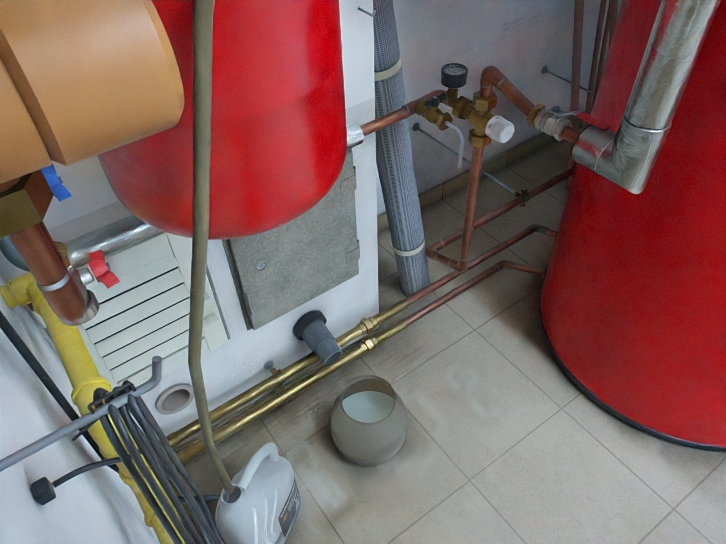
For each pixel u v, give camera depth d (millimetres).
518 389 1591
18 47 258
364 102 1138
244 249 1149
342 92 716
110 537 658
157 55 286
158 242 1021
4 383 554
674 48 703
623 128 806
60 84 268
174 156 615
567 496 1382
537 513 1357
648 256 1187
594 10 2068
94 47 271
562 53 2105
